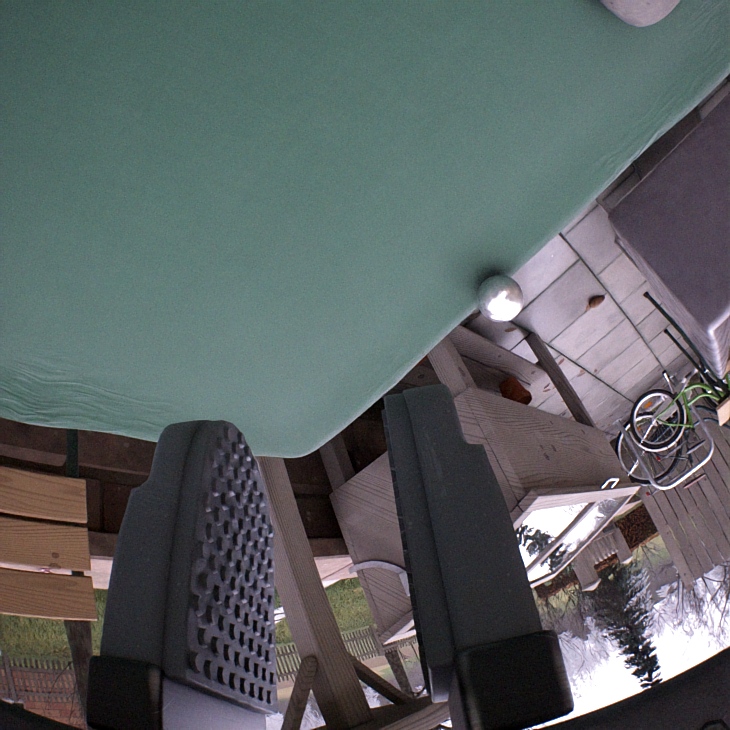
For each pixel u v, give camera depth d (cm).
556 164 35.1
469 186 34.5
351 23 21.6
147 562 5.4
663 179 101.0
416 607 5.6
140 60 18.9
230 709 5.5
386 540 110.0
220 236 30.5
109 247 27.4
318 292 38.1
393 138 29.1
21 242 23.6
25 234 23.4
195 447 7.0
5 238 22.8
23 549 48.4
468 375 111.2
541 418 128.0
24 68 15.6
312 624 68.0
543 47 25.8
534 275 174.3
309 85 24.1
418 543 5.4
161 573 5.2
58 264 26.4
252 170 27.5
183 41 19.1
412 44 23.8
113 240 27.1
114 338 33.5
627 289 209.2
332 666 64.2
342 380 48.9
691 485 366.0
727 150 87.1
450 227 37.3
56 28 14.9
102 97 19.5
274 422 51.0
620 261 187.7
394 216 34.6
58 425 35.9
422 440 6.6
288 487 85.9
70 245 25.8
